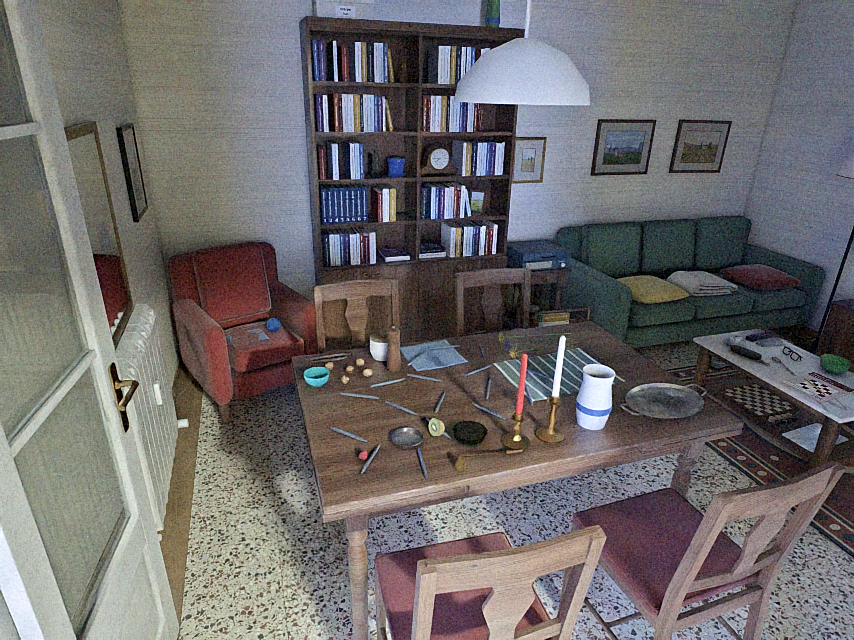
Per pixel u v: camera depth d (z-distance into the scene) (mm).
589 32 3704
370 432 1720
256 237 3545
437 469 1560
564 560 1140
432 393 1948
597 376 1776
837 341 3661
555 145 3948
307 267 3727
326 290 2532
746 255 4553
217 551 2229
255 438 2948
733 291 4027
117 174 2444
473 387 1993
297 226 3599
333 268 3472
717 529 1289
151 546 1667
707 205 4589
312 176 3295
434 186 3543
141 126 3107
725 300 3851
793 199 4307
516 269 2807
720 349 3051
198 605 1996
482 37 3207
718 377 3678
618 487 2642
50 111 1183
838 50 3864
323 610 1989
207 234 3444
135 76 3007
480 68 1505
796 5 4115
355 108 3156
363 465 1570
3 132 1015
